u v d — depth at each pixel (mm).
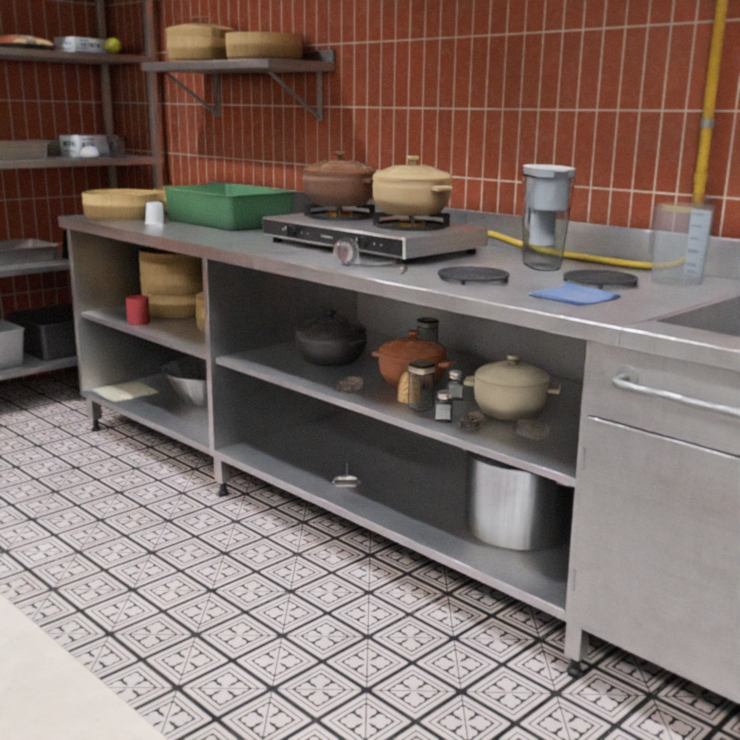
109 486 3164
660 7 2376
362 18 3121
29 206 4168
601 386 1881
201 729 1948
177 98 3983
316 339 2816
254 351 3025
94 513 2956
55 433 3662
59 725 640
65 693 674
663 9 2371
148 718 1981
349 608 2415
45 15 4047
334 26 3223
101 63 4133
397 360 2588
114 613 2382
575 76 2585
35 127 4114
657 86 2419
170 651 2220
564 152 2655
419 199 2546
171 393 3608
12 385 4271
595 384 1891
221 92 3754
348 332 2826
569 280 2236
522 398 2337
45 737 628
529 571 2261
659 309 1978
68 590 2492
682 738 1943
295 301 3139
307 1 3296
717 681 1819
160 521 2904
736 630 1768
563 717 2000
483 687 2097
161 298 3450
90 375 3639
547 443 2229
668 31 2372
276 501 3058
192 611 2394
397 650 2233
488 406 2377
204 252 2794
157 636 2282
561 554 2349
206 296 2885
